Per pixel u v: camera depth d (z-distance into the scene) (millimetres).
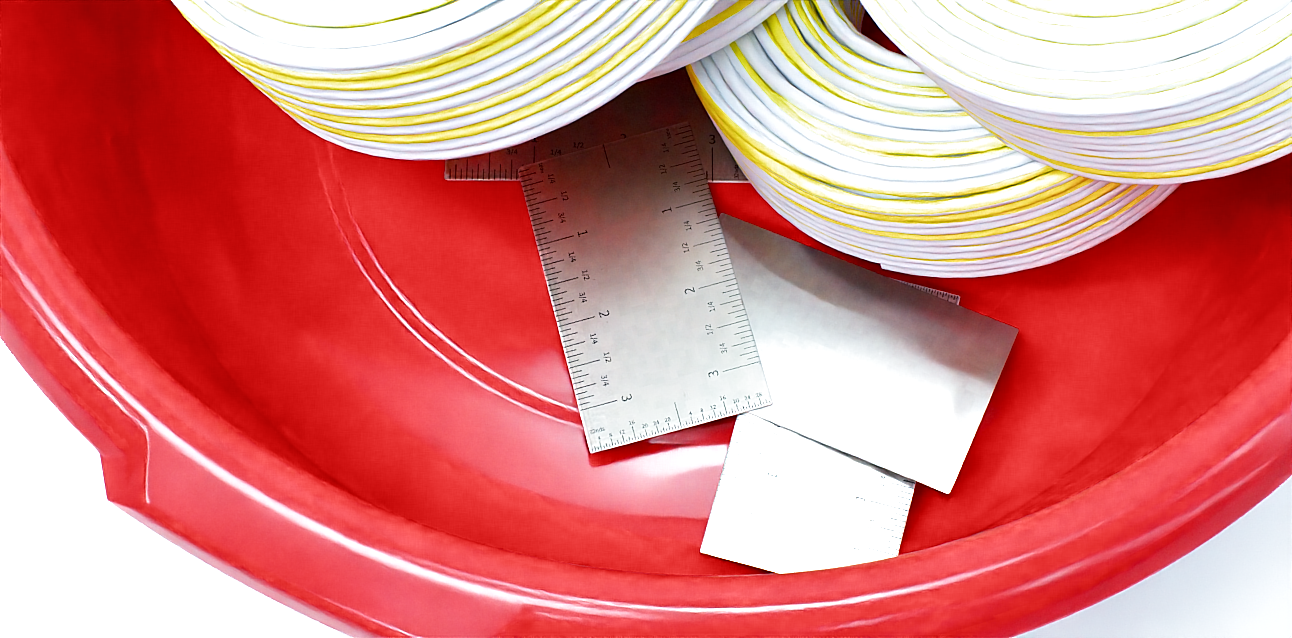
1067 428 568
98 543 566
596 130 601
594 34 467
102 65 562
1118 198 531
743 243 581
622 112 602
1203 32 438
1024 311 585
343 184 596
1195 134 455
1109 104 447
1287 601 560
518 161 597
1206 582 562
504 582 420
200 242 586
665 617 418
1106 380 573
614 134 600
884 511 555
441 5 463
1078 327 583
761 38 549
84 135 533
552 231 588
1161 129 454
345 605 422
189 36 608
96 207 517
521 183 594
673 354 570
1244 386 437
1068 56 454
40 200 463
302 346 582
